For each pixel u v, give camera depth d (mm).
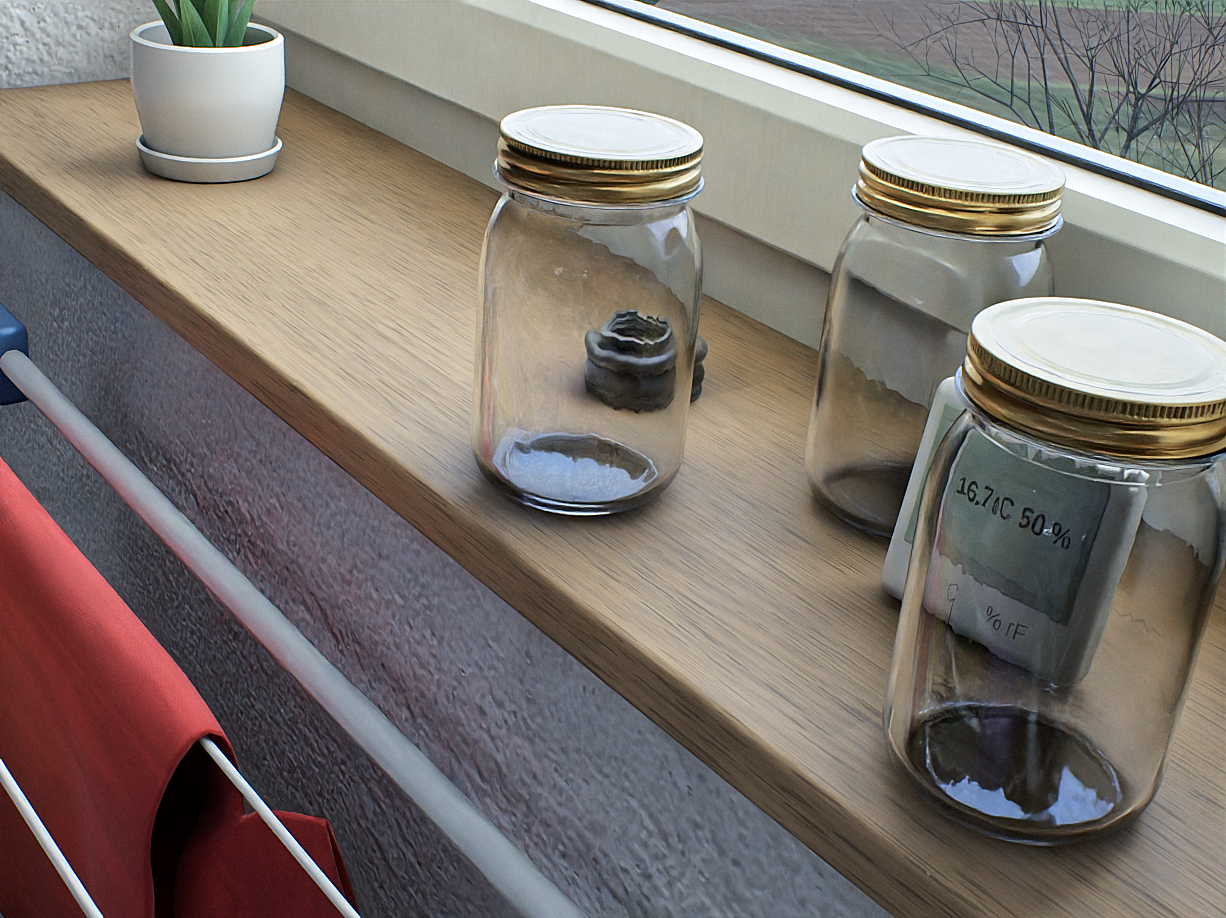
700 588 564
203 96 904
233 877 611
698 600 557
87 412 1029
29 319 1087
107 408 996
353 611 773
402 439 651
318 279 807
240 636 897
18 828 747
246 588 683
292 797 885
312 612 812
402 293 798
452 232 888
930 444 544
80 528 1091
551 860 671
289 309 768
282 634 654
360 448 654
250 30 963
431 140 1013
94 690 625
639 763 603
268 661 872
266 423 809
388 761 590
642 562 577
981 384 414
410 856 780
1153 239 593
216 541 896
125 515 1010
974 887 433
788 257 776
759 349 769
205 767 655
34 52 1098
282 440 798
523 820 683
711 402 709
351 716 611
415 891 783
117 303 945
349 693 620
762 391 724
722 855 573
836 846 466
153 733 594
